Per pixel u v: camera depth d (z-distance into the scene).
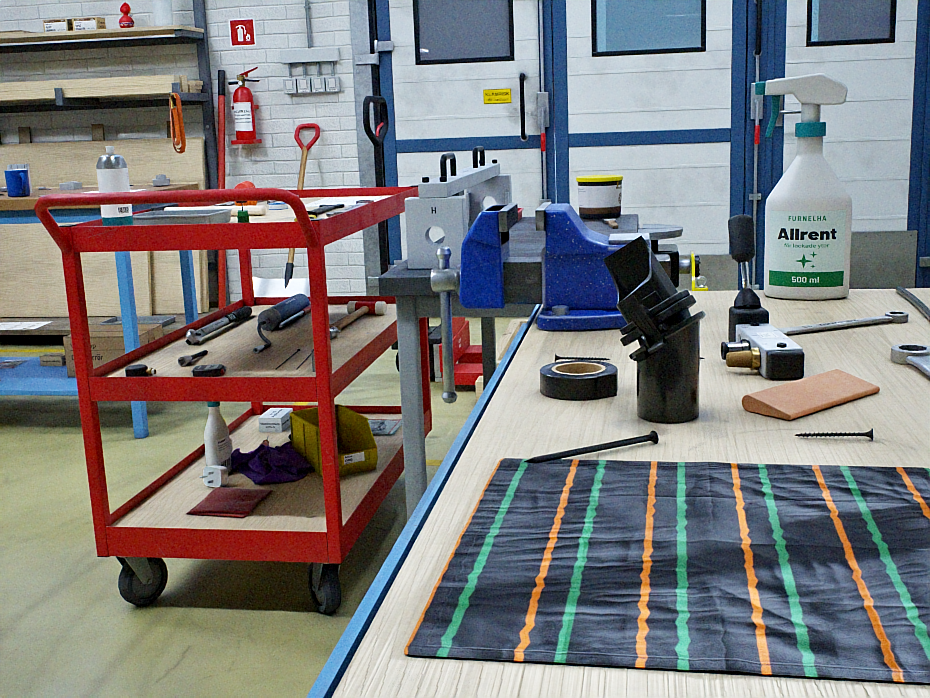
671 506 0.620
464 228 2.195
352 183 5.987
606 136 5.713
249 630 2.417
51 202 2.183
